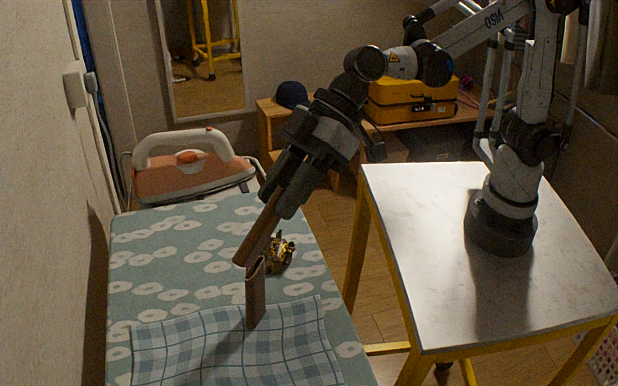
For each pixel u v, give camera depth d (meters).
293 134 0.511
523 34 1.391
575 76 0.444
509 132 0.582
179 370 0.613
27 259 0.542
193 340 0.655
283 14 2.109
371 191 0.850
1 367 0.401
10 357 0.428
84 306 0.784
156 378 0.605
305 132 0.512
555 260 0.602
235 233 0.840
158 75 2.259
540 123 0.527
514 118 0.571
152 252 0.827
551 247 0.628
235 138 2.521
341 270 1.871
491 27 0.480
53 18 0.844
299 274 0.733
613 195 1.304
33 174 0.619
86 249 0.882
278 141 2.556
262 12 2.098
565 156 1.642
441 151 2.149
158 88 2.302
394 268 0.704
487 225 0.651
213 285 0.742
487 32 0.485
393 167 0.904
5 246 0.478
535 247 0.639
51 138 0.742
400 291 0.667
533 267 0.605
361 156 2.098
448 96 1.890
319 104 0.515
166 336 0.667
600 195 1.400
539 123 0.528
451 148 2.146
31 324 0.511
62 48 0.904
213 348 0.638
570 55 1.077
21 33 0.624
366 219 0.977
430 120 1.970
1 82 0.526
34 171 0.626
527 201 0.592
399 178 0.869
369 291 1.748
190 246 0.827
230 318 0.679
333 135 0.488
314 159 0.511
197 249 0.818
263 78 2.317
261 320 0.667
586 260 0.577
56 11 0.876
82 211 0.902
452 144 2.125
